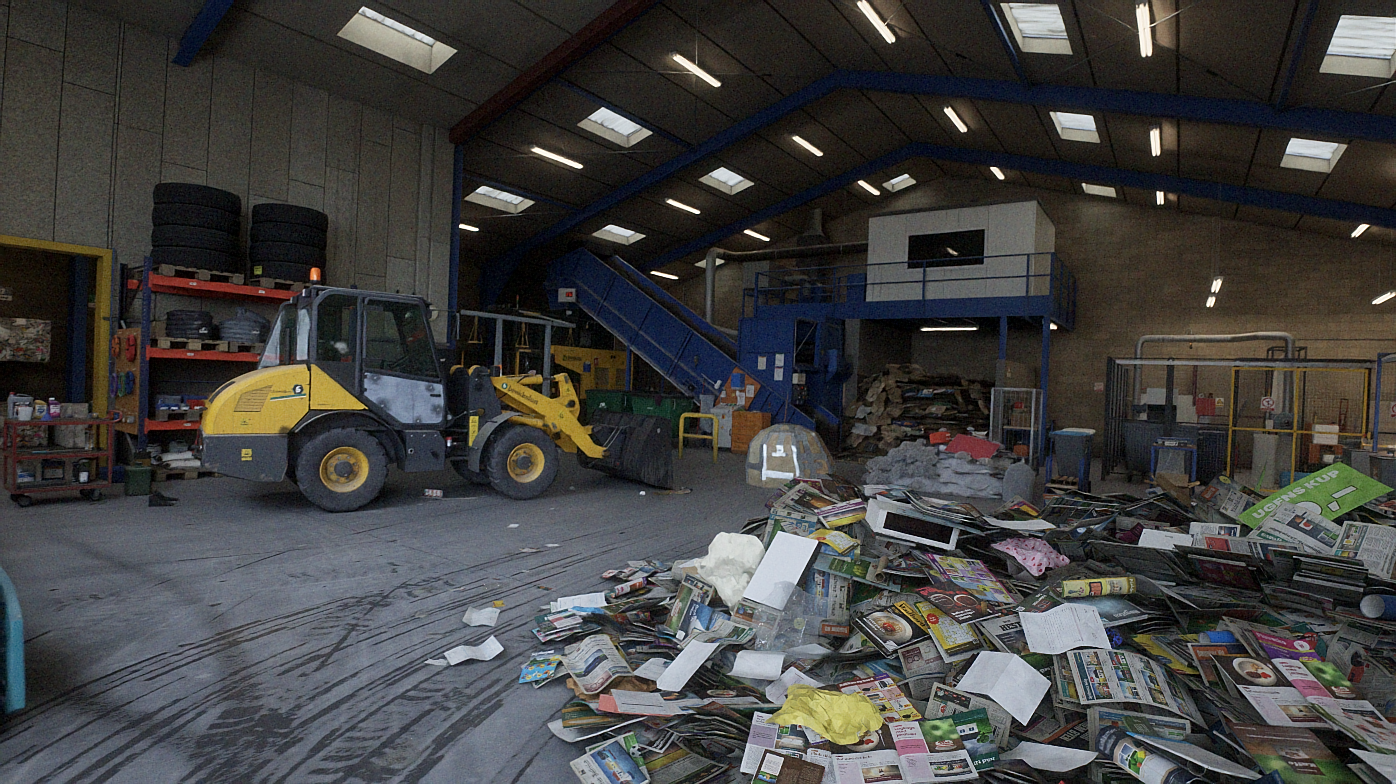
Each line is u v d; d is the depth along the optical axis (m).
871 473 11.442
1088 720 2.200
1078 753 2.120
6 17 8.145
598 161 16.197
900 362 20.619
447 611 4.464
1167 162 14.055
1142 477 13.659
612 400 17.349
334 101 11.647
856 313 18.085
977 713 2.375
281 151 10.990
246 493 8.286
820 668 3.164
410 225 12.945
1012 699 2.375
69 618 3.935
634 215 19.596
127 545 5.626
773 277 20.655
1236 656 2.269
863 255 22.270
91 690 3.079
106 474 8.453
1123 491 11.639
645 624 4.376
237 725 2.872
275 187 10.947
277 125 10.916
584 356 19.472
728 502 9.163
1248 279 16.419
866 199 21.625
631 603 4.454
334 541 6.155
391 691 3.285
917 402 17.180
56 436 12.096
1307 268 15.738
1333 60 8.651
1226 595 2.821
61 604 4.155
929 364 21.011
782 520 3.903
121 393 8.898
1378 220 12.780
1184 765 1.882
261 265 10.068
